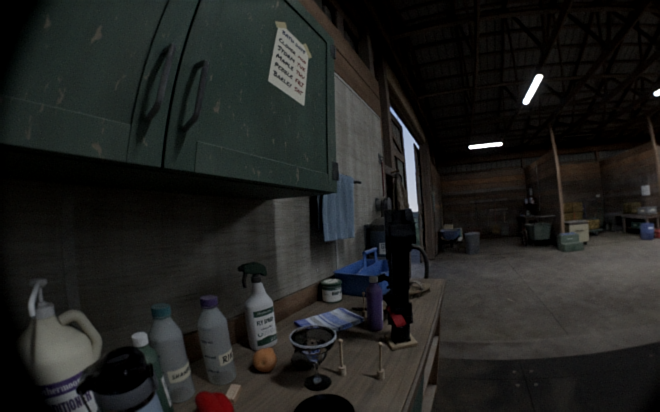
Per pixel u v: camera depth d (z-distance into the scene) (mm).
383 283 1132
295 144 601
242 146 440
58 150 149
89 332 234
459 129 8405
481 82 6178
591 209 6966
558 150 7760
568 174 7525
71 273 284
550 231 5876
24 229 205
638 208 4249
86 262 321
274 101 533
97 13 168
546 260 4200
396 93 3562
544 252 4945
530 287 2944
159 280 483
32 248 216
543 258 4412
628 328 1197
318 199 1127
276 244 930
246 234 794
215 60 374
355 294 1164
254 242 824
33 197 227
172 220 545
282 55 561
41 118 127
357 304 1048
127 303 391
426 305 965
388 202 1997
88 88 180
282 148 554
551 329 1705
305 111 651
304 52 657
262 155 491
